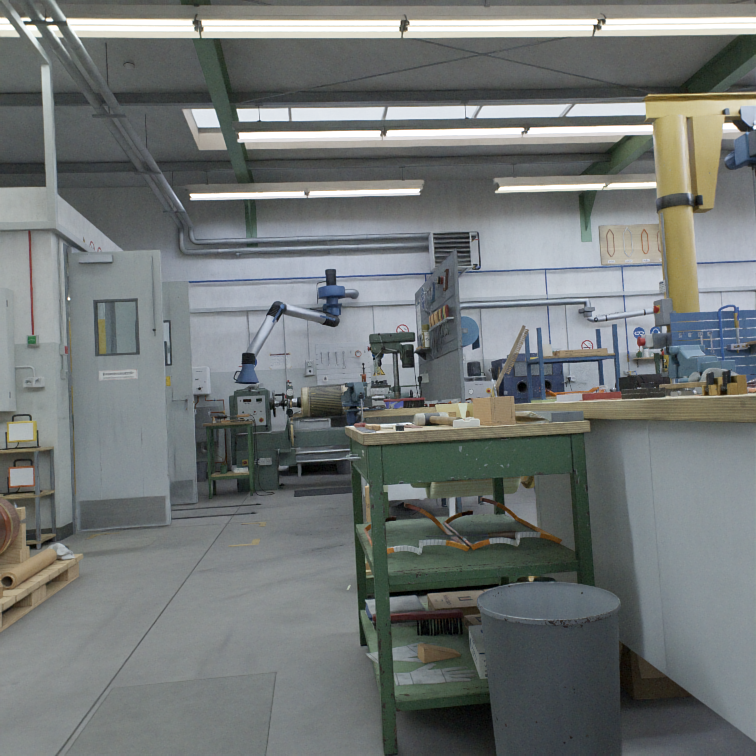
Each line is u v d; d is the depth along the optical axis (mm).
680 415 1479
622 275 10821
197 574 3973
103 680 2429
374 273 10518
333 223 10499
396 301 10466
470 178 10680
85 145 8647
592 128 7742
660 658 1717
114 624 3090
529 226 10784
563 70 7354
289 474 10077
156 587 3723
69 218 5993
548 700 1466
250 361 9022
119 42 6358
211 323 10251
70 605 3460
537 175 10720
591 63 7238
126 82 7104
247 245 10348
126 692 2309
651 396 1826
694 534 1533
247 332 10293
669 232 6057
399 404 5792
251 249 10231
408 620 2405
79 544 5198
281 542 4806
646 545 1756
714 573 1465
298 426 9689
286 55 6729
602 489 2003
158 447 5850
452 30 5553
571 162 9853
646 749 1760
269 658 2546
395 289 10535
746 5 5719
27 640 2938
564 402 2143
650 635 1762
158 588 3698
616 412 1783
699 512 1509
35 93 7214
